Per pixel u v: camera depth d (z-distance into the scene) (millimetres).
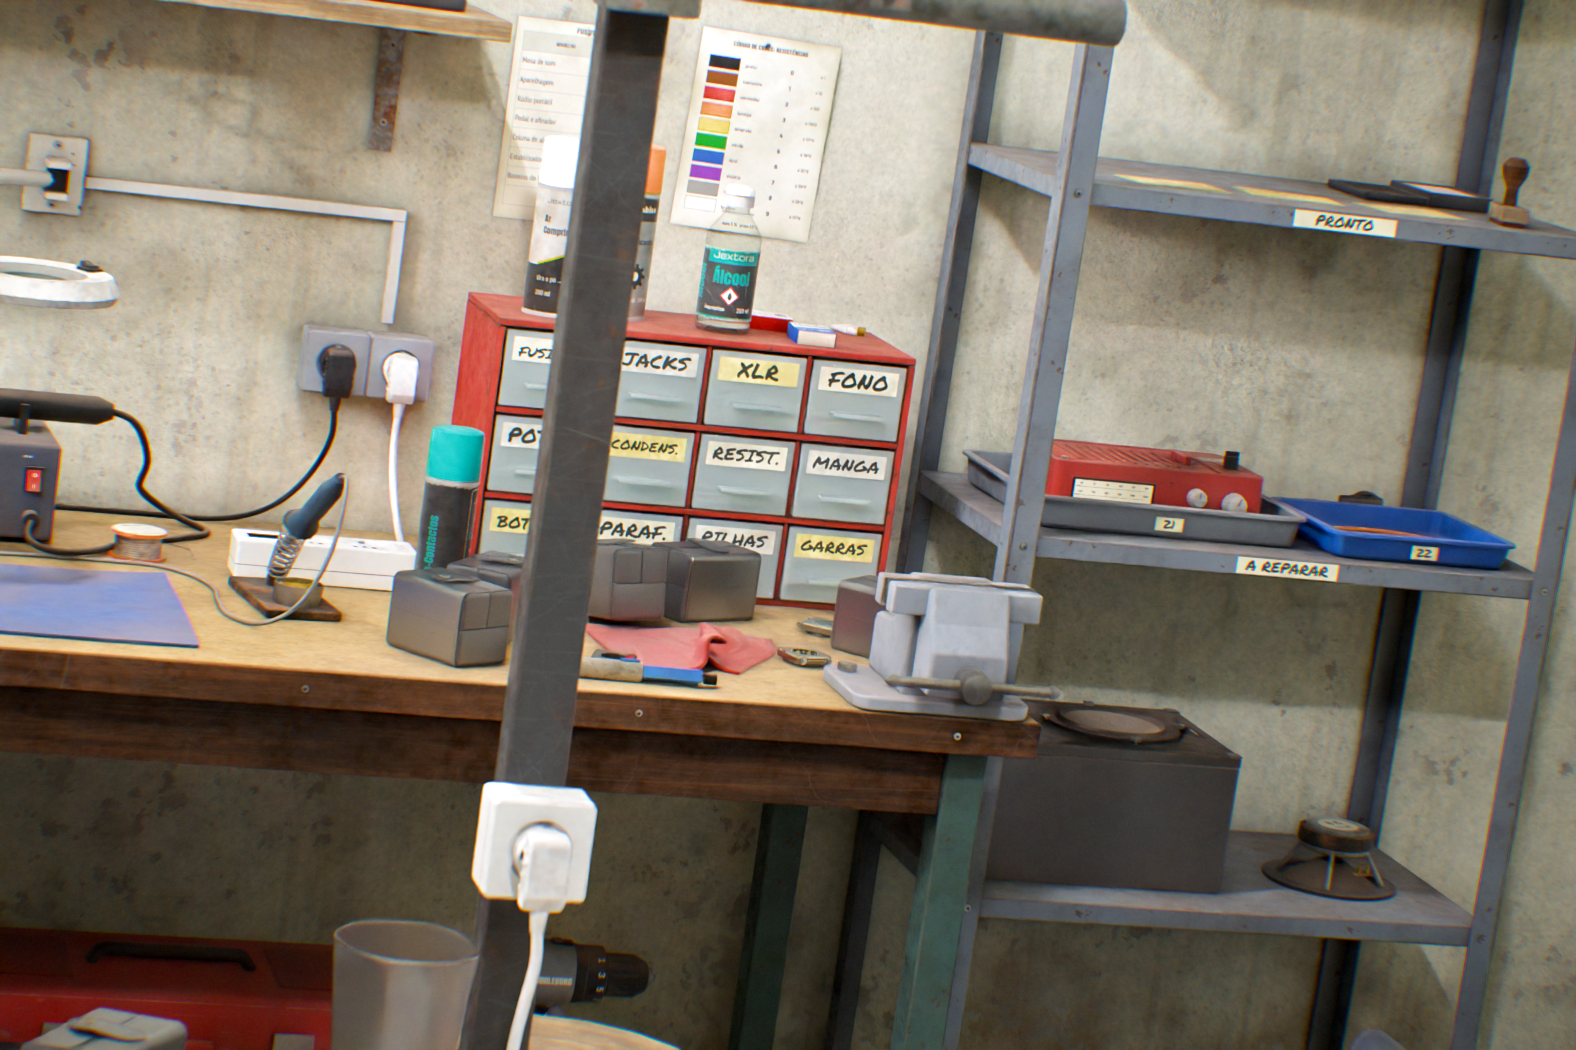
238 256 4064
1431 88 4359
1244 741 4461
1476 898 4180
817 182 4201
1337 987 4545
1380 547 4101
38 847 4136
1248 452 4391
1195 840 4162
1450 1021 4599
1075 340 4313
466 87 4089
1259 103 4312
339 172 4073
